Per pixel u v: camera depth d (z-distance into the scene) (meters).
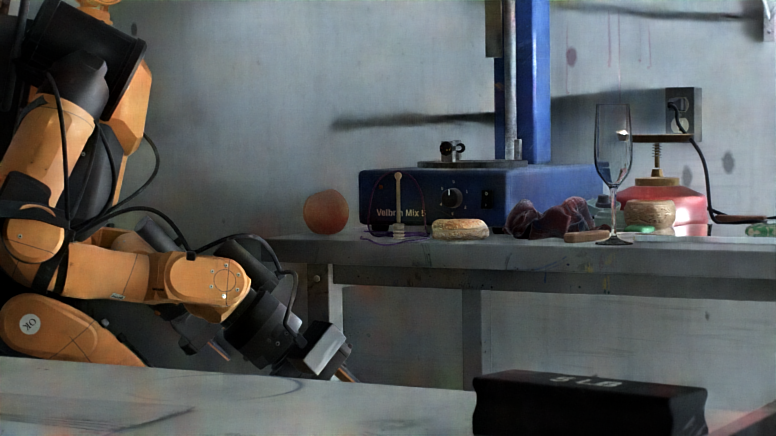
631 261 2.496
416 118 3.495
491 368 3.369
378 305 3.566
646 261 2.484
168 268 2.198
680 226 2.797
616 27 3.263
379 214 2.944
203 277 2.208
